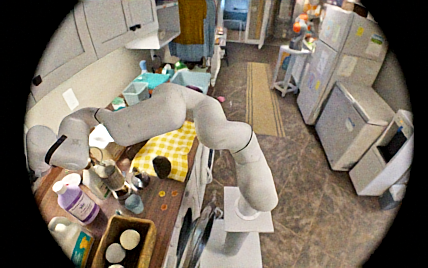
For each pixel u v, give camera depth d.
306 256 1.366
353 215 1.628
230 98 3.255
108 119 0.342
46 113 0.748
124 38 0.849
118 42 0.808
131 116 0.337
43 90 0.463
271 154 2.243
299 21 2.680
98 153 0.787
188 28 1.728
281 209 1.697
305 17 2.789
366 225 1.535
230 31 7.823
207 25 1.774
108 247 0.512
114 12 0.738
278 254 1.387
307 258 1.353
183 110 0.365
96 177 0.629
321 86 2.250
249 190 0.445
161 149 0.931
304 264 1.318
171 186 0.770
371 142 1.650
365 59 1.871
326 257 1.347
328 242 1.445
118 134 0.340
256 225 0.731
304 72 3.253
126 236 0.538
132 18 0.879
